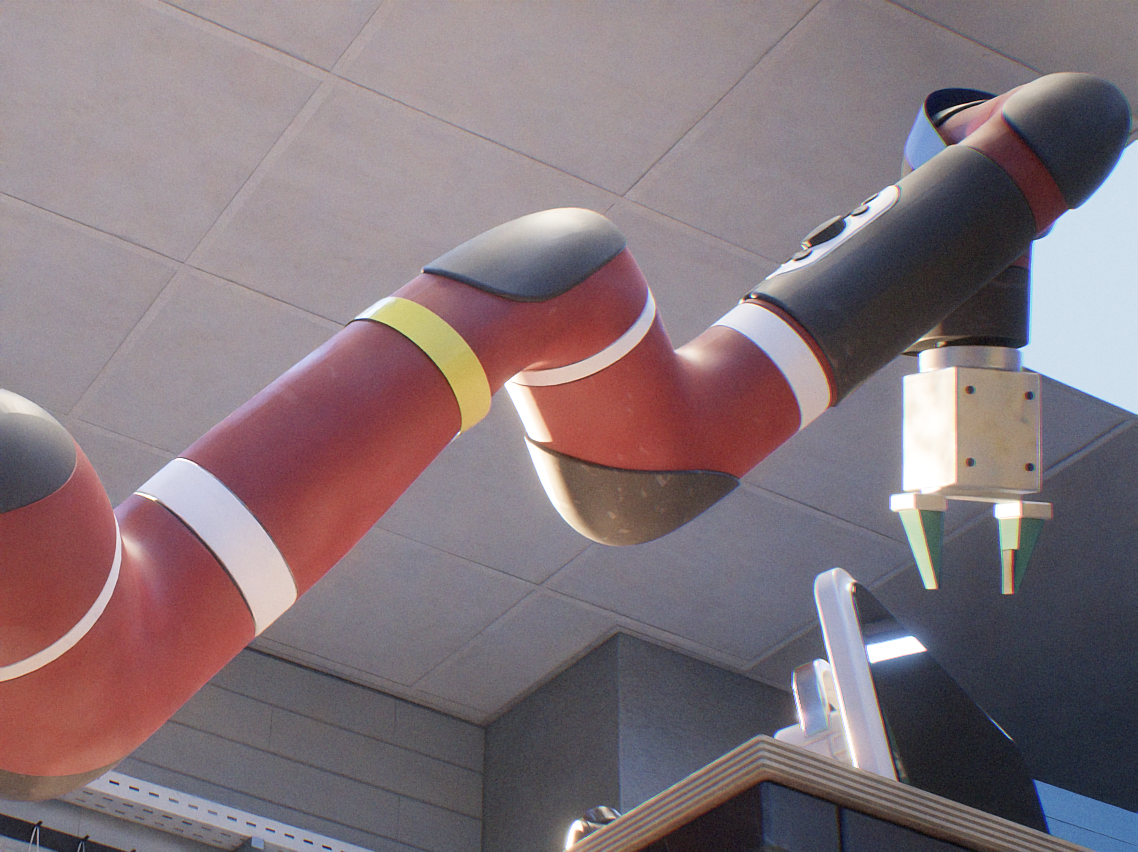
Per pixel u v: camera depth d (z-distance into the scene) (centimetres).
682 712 490.0
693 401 129.0
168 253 403.3
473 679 522.7
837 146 358.4
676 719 488.1
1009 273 149.9
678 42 343.9
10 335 430.6
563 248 122.1
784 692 507.1
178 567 111.9
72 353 433.1
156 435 453.3
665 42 344.2
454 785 527.2
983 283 137.0
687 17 339.3
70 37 359.6
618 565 472.7
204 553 112.5
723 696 498.0
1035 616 468.1
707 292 393.3
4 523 94.2
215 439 116.9
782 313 133.1
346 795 512.0
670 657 497.2
